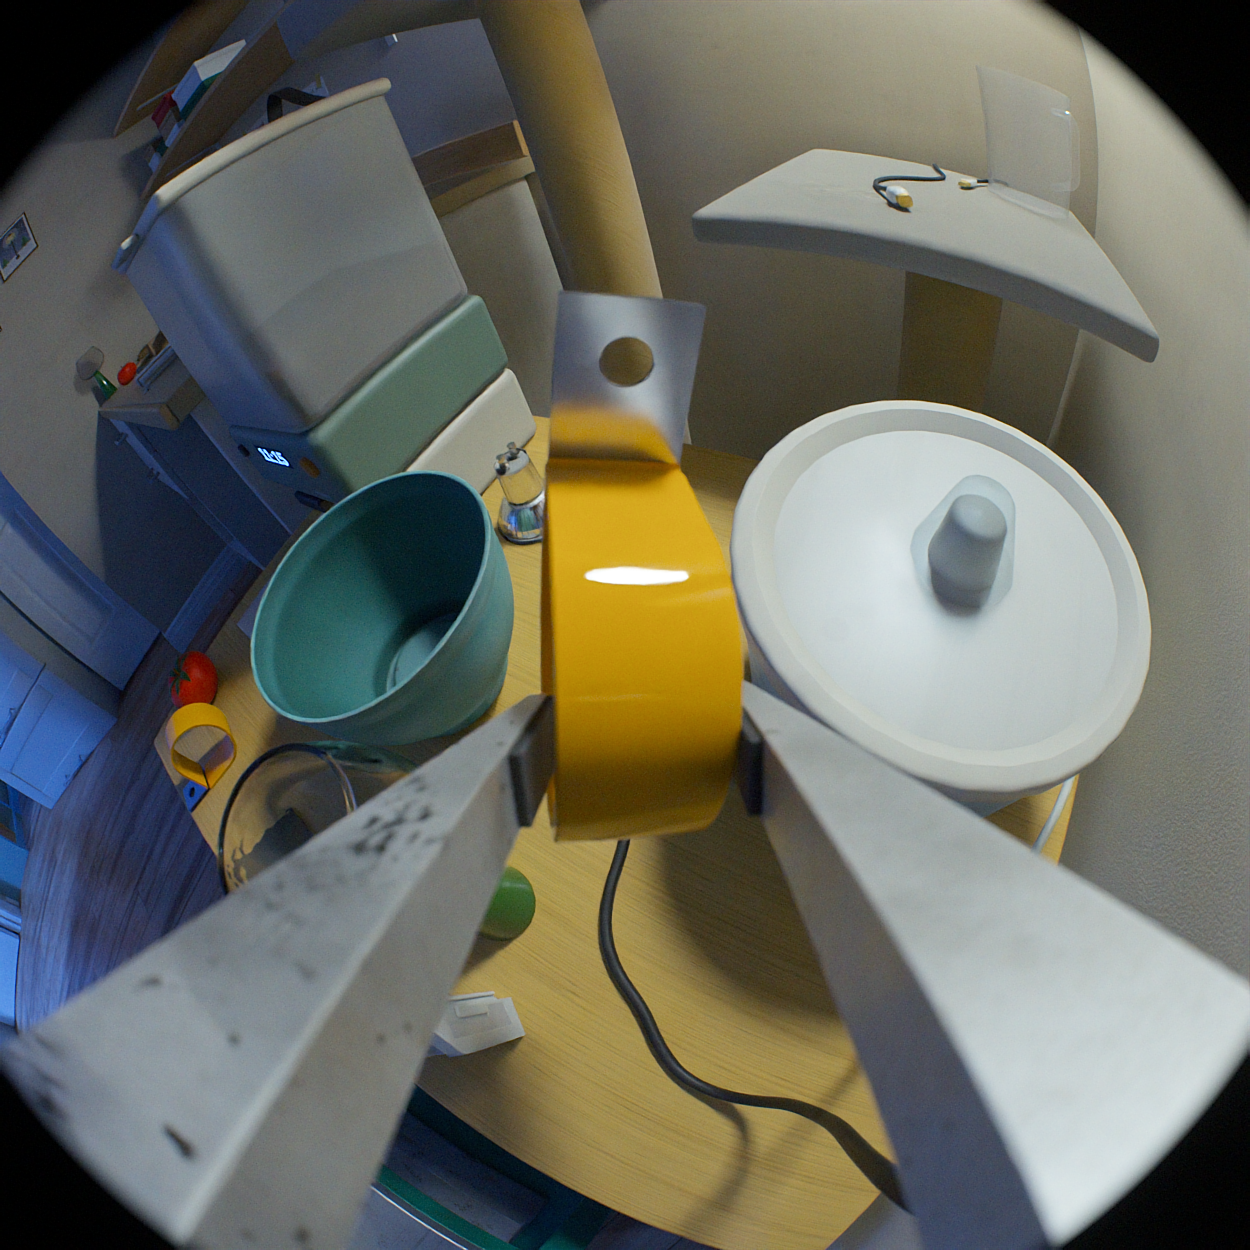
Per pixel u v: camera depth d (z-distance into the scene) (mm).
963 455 214
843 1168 147
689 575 80
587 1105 198
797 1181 149
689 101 425
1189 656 153
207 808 343
